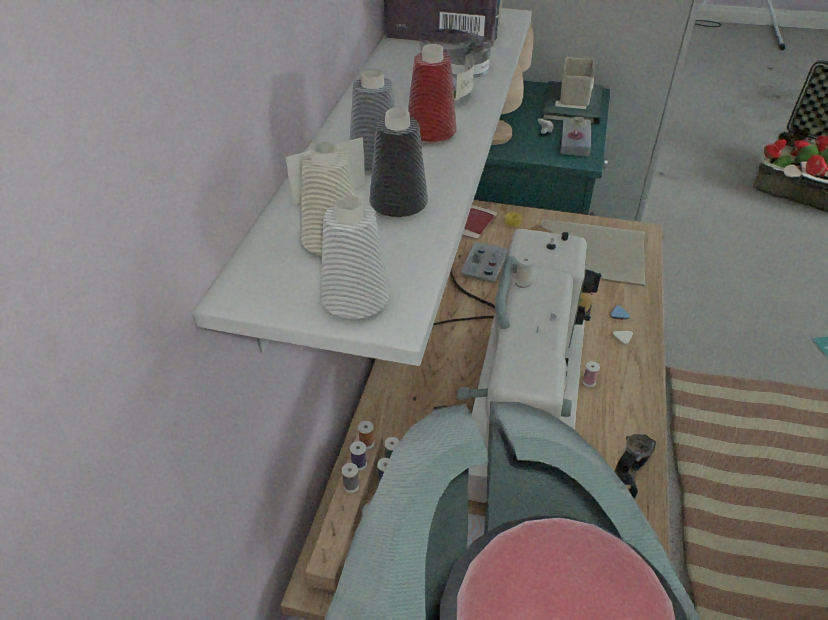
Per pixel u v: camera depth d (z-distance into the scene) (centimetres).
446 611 28.1
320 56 90.0
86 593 58.3
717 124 365.2
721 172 331.9
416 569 34.9
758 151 345.6
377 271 64.1
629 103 210.1
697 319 259.2
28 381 47.4
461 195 82.2
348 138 91.7
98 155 50.7
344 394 128.7
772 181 313.6
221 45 65.2
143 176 56.4
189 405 70.2
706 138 354.9
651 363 139.9
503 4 200.0
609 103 211.4
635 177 225.0
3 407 45.6
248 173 74.8
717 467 211.6
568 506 47.6
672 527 197.8
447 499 48.2
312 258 73.5
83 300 51.6
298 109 85.6
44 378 48.9
